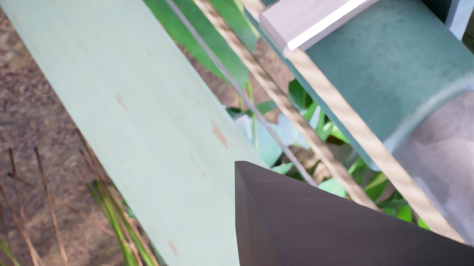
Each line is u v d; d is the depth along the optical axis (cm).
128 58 48.9
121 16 50.2
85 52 49.5
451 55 25.5
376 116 25.6
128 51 49.1
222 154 45.5
